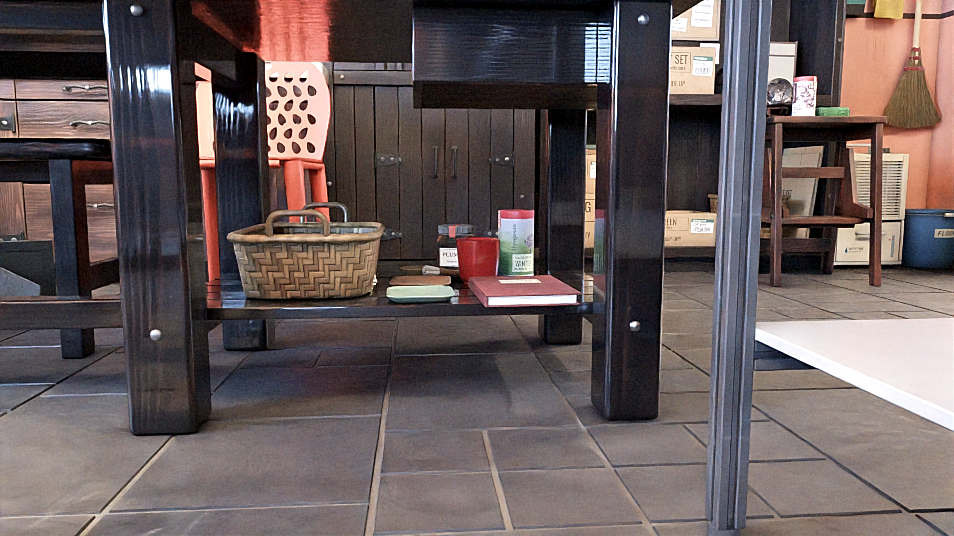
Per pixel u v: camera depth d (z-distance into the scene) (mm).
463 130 2629
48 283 2038
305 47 1401
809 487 848
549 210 1528
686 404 1158
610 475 882
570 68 1084
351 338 1636
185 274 992
